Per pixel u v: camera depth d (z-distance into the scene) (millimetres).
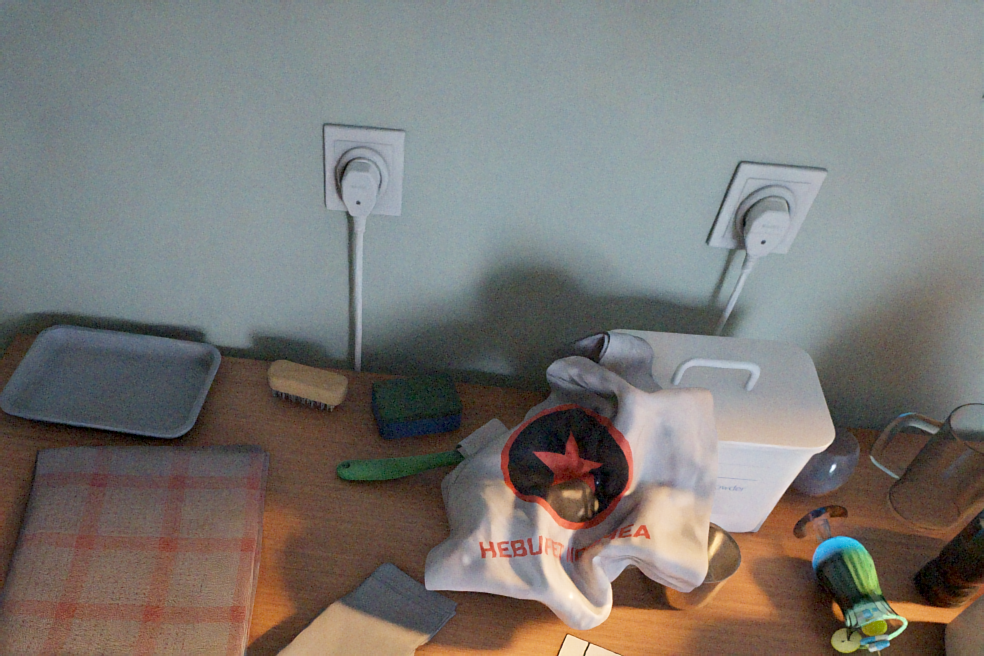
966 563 730
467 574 692
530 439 720
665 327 873
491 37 671
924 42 629
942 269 775
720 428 714
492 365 950
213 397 924
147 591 754
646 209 770
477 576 689
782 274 803
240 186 813
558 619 763
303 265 877
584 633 755
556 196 773
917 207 731
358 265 833
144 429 865
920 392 892
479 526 693
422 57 691
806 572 797
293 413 911
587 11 645
